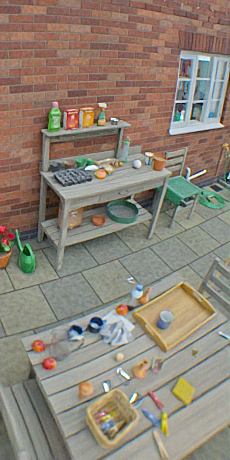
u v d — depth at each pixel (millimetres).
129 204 3232
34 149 2784
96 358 1263
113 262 2831
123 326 1381
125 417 971
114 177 2699
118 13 2455
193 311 1404
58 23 2350
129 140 3106
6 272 2799
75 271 2764
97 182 2626
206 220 3290
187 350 1202
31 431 1127
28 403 1256
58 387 1121
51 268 2824
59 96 2634
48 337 1402
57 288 2578
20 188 2924
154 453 879
